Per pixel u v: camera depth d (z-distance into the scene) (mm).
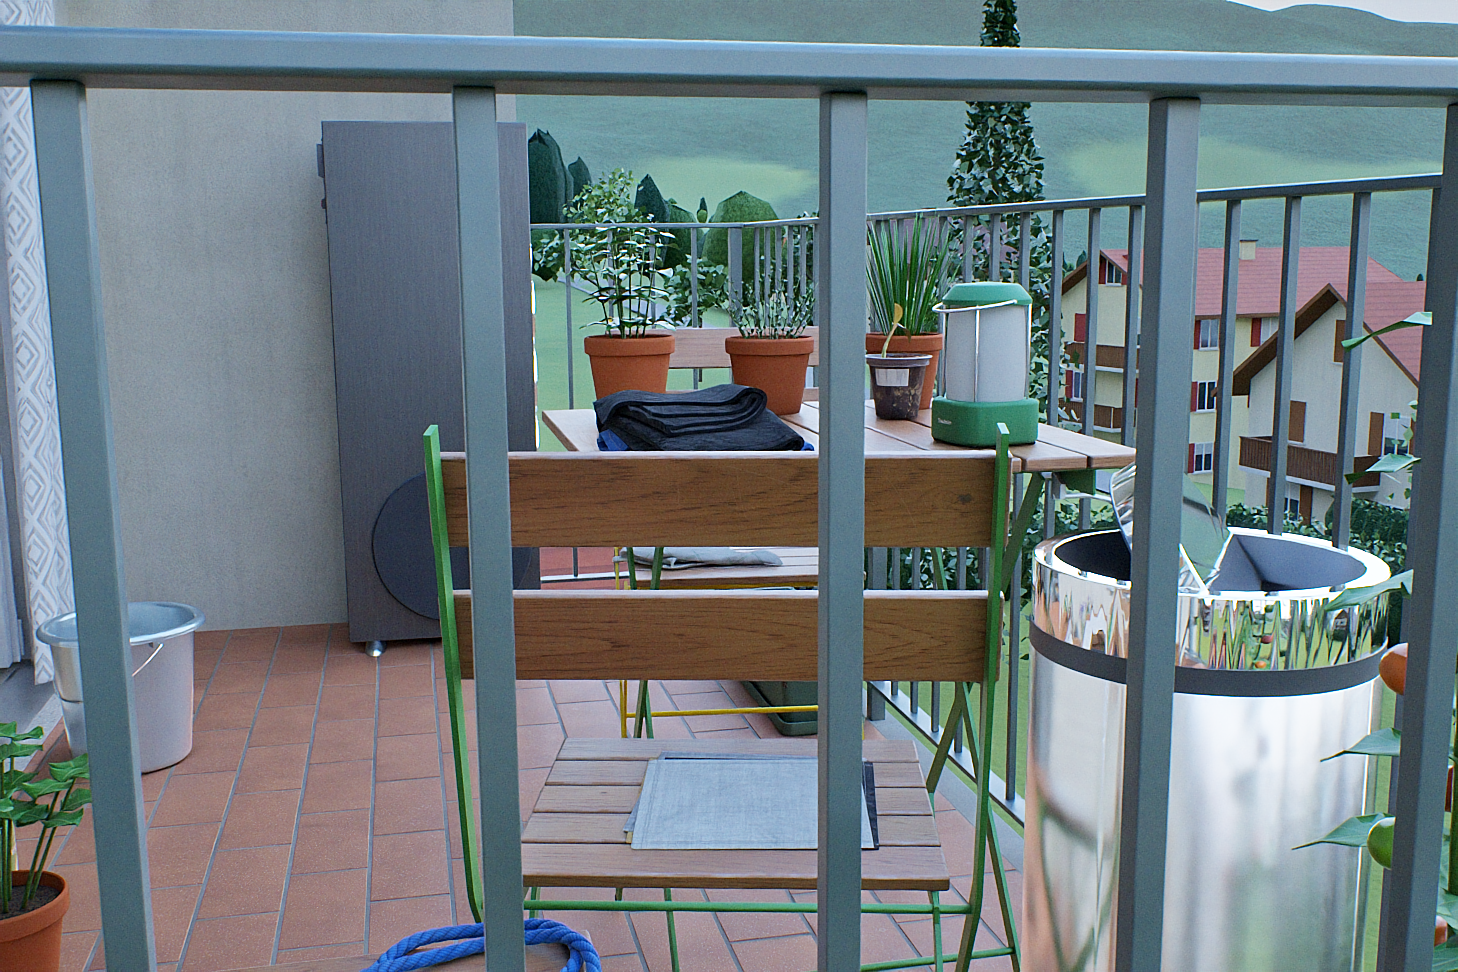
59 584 3235
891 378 1837
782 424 1486
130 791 416
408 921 2049
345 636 3557
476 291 414
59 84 382
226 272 3495
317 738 2818
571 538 1027
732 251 3765
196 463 3551
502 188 3309
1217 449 1636
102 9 3342
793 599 1038
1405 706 520
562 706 3003
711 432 1463
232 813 2447
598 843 1216
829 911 471
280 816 2432
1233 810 1158
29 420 2986
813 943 1975
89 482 400
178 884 2175
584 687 3129
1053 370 2046
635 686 3134
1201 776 1159
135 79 384
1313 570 1334
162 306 3475
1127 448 1584
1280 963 1182
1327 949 1197
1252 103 477
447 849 2297
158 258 3456
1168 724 488
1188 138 455
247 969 900
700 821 1241
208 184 3453
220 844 2320
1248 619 1131
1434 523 501
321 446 3610
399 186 3266
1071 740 1227
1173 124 453
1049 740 1257
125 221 3426
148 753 2619
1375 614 1173
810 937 1992
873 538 1018
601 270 1893
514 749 439
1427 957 528
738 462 1002
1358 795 1193
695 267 3759
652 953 1951
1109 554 1398
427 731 2853
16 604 3356
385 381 3331
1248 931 1174
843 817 467
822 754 468
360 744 2781
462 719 1074
